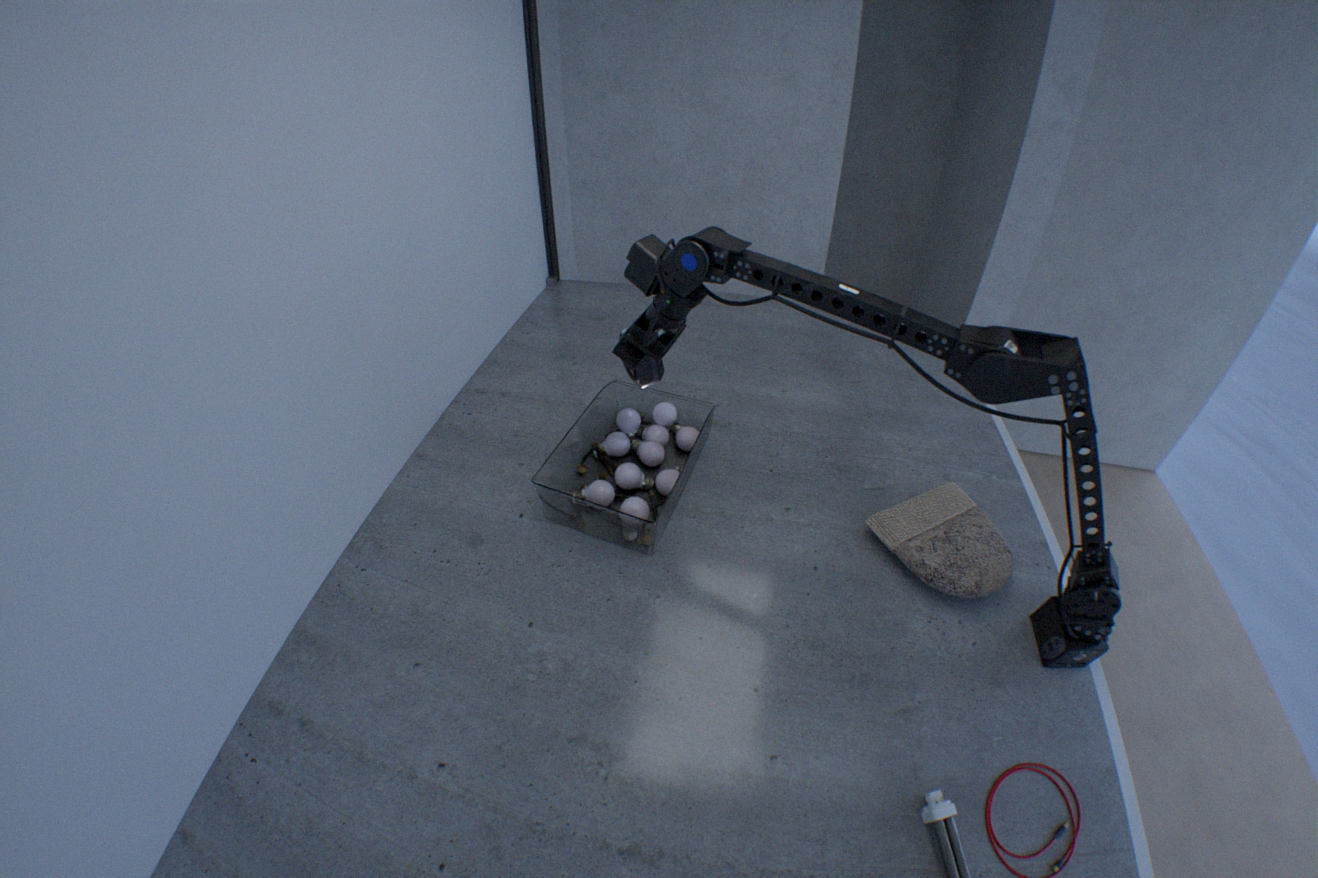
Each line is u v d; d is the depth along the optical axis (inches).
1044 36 41.32
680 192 70.42
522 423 40.54
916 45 67.44
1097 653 20.06
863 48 70.76
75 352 12.21
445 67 31.99
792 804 18.65
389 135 28.34
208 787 17.08
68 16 8.30
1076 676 21.08
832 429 39.25
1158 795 32.65
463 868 16.40
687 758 20.79
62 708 10.92
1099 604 18.75
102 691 12.87
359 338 29.86
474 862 16.67
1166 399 64.80
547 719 22.41
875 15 66.21
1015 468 34.81
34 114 8.54
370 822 17.51
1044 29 40.98
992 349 17.43
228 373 20.11
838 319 53.89
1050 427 76.92
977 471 34.82
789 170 64.20
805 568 29.20
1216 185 41.44
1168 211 47.07
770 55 54.40
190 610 18.15
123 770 13.01
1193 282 51.18
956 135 72.59
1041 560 27.79
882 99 75.81
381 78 25.94
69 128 9.93
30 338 10.34
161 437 16.62
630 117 64.41
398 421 35.48
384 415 33.68
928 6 62.19
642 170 69.43
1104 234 53.37
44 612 10.88
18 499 10.20
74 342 12.12
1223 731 35.15
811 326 52.52
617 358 47.79
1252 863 22.45
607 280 83.41
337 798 18.16
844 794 18.71
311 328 25.46
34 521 10.80
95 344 13.03
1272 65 28.44
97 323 12.98
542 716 22.52
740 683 23.76
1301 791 25.24
